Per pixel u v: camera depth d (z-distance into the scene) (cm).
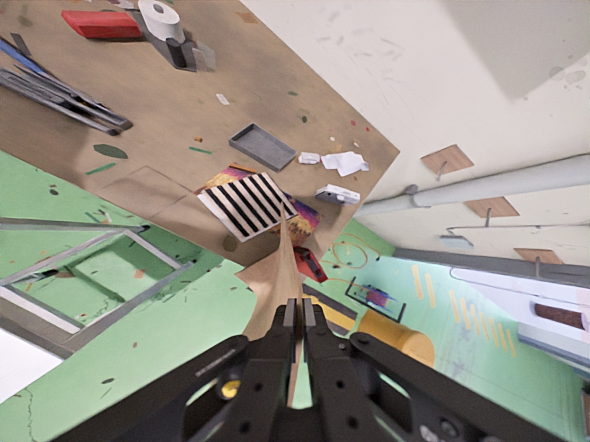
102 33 32.7
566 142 44.9
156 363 82.5
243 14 50.0
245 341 6.8
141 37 37.1
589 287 73.8
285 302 15.8
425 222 107.2
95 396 72.8
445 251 128.3
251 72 47.3
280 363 5.2
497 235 87.4
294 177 46.2
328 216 48.3
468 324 194.1
